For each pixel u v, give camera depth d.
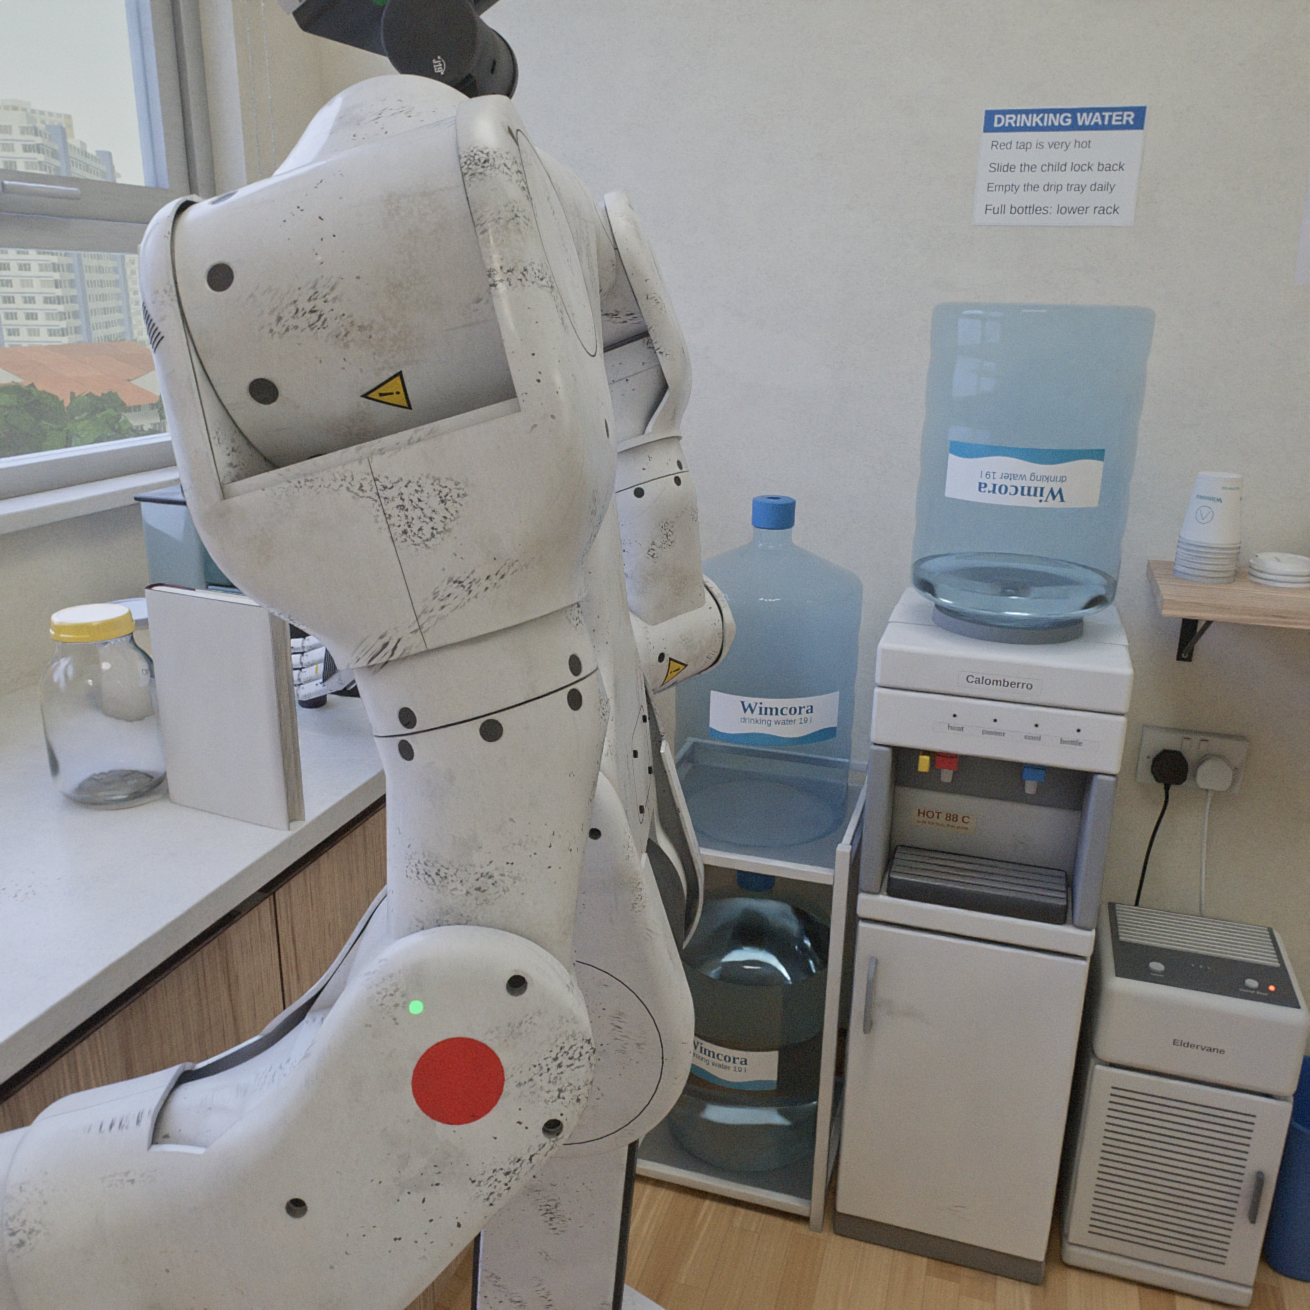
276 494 0.373
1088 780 1.502
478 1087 0.374
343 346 0.382
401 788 0.400
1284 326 1.560
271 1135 0.368
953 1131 1.638
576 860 0.404
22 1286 0.379
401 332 0.380
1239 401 1.602
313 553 0.375
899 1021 1.615
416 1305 1.459
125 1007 0.894
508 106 0.398
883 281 1.699
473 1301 0.789
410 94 0.459
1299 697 1.687
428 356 0.386
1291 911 1.778
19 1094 0.801
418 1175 0.374
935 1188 1.674
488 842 0.388
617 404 0.826
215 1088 0.420
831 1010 1.654
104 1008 0.922
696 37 1.682
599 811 0.604
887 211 1.670
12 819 1.080
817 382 1.769
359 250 0.373
